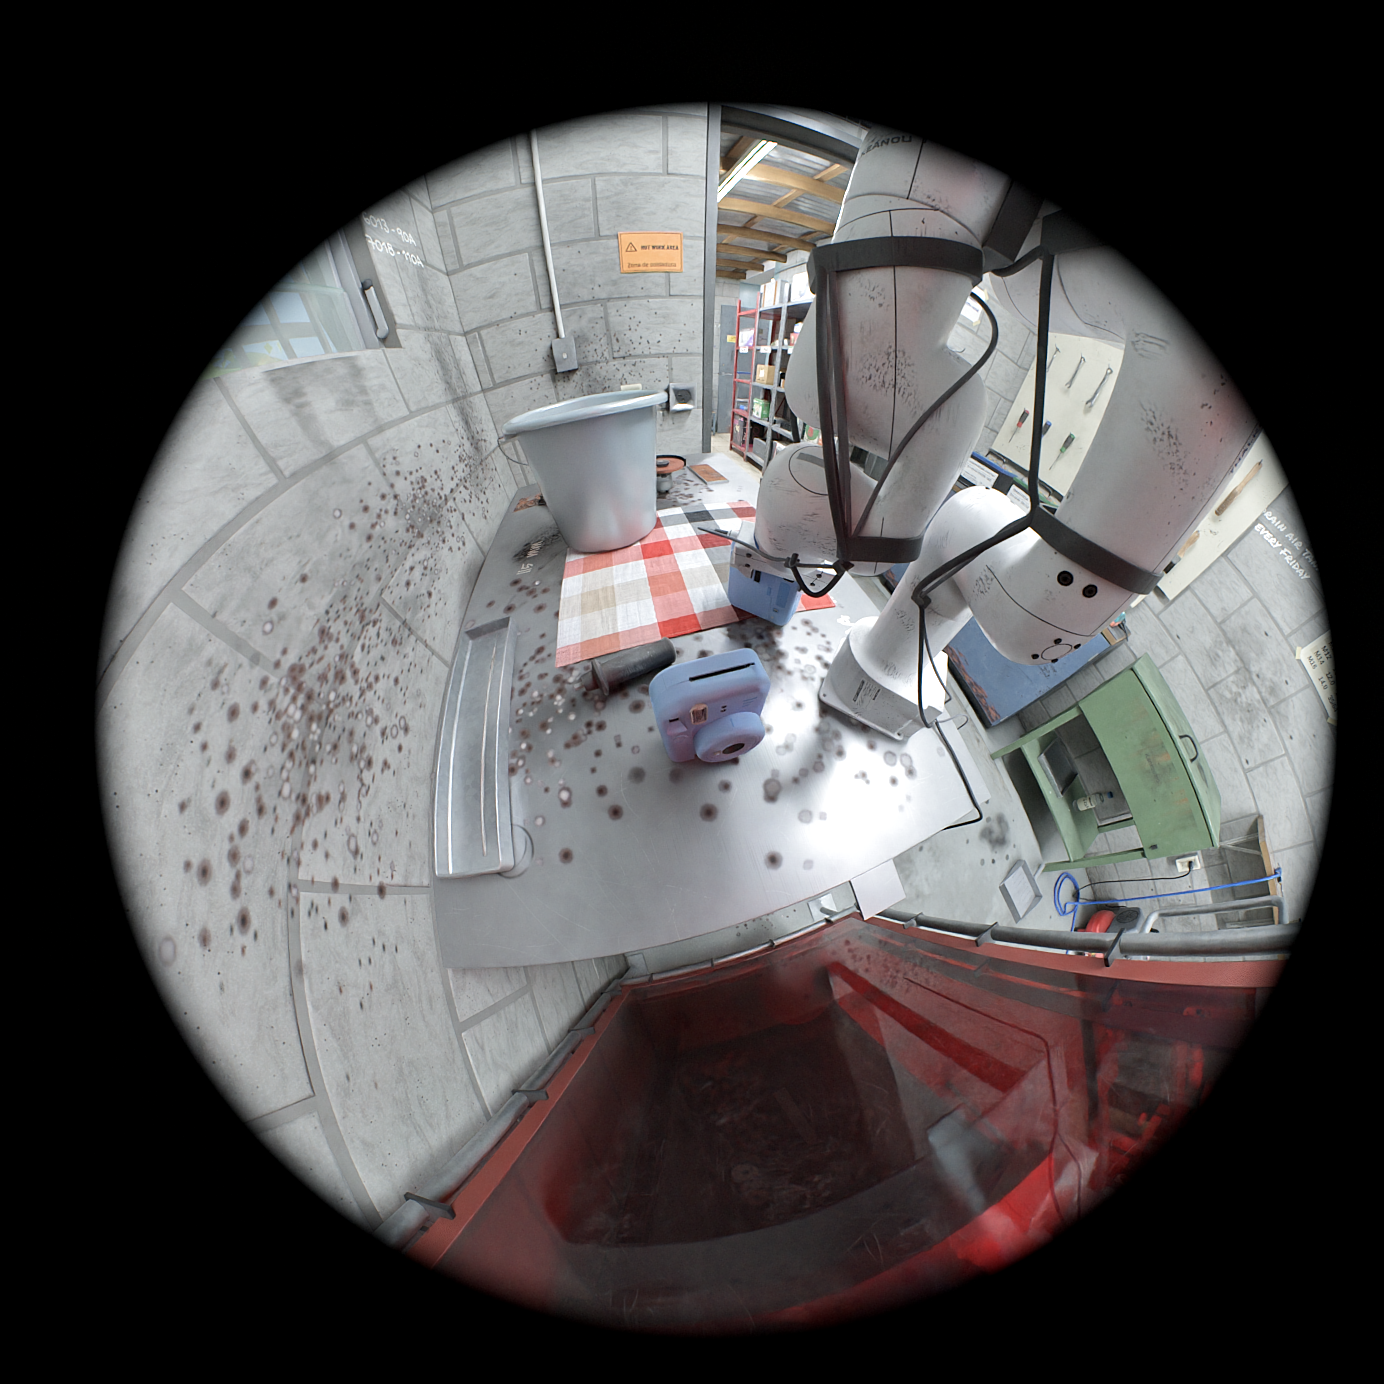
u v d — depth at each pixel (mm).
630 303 404
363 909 167
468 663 388
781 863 287
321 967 93
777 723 360
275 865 90
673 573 484
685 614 436
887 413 99
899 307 51
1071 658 763
